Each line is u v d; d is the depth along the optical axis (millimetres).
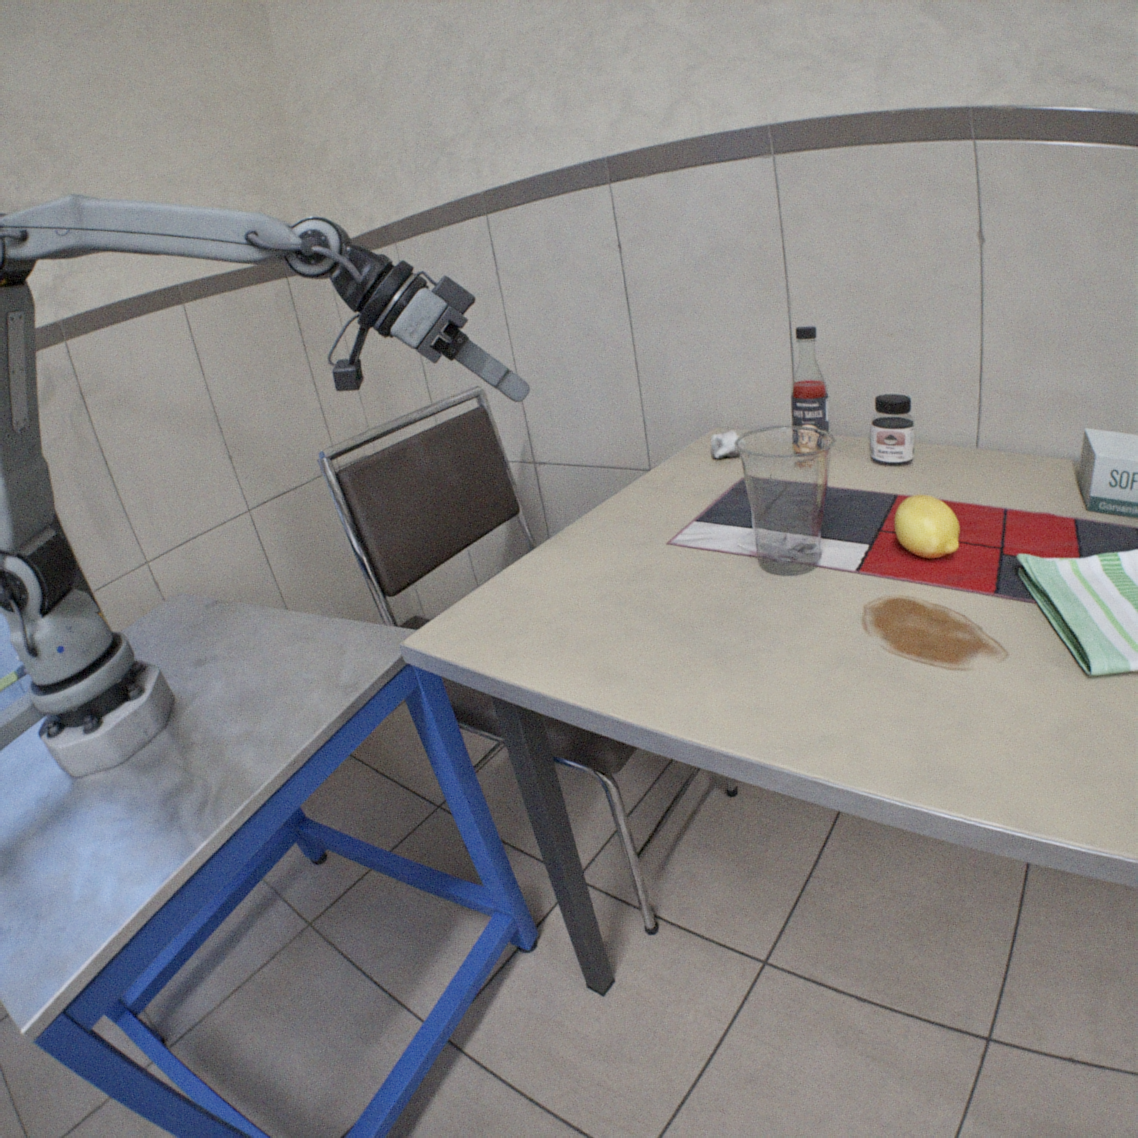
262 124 1275
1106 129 529
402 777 1515
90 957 364
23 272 427
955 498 705
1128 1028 644
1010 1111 614
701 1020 884
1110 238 601
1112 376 686
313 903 1189
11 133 802
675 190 932
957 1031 757
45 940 375
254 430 1486
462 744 825
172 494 1339
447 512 1070
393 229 1312
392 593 984
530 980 996
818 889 1063
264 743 593
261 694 674
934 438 893
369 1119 675
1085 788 317
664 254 1003
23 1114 675
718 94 807
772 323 960
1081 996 727
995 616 489
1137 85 468
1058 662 421
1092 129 541
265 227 441
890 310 841
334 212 1390
